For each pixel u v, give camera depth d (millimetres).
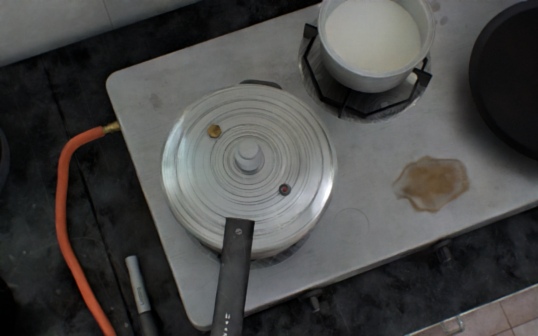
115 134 1328
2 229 1282
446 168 1232
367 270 1249
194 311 1167
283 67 1273
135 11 1350
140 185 1306
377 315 1256
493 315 2095
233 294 992
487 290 1270
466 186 1225
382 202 1217
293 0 1400
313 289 1221
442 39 1291
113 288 1260
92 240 1280
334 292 1265
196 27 1383
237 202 1011
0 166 1264
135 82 1262
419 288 1269
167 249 1191
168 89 1260
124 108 1250
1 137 1280
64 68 1358
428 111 1258
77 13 1290
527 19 1250
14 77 1352
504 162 1237
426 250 1285
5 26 1249
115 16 1341
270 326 1248
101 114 1337
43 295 1255
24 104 1339
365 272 1274
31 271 1265
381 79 1163
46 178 1306
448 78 1273
